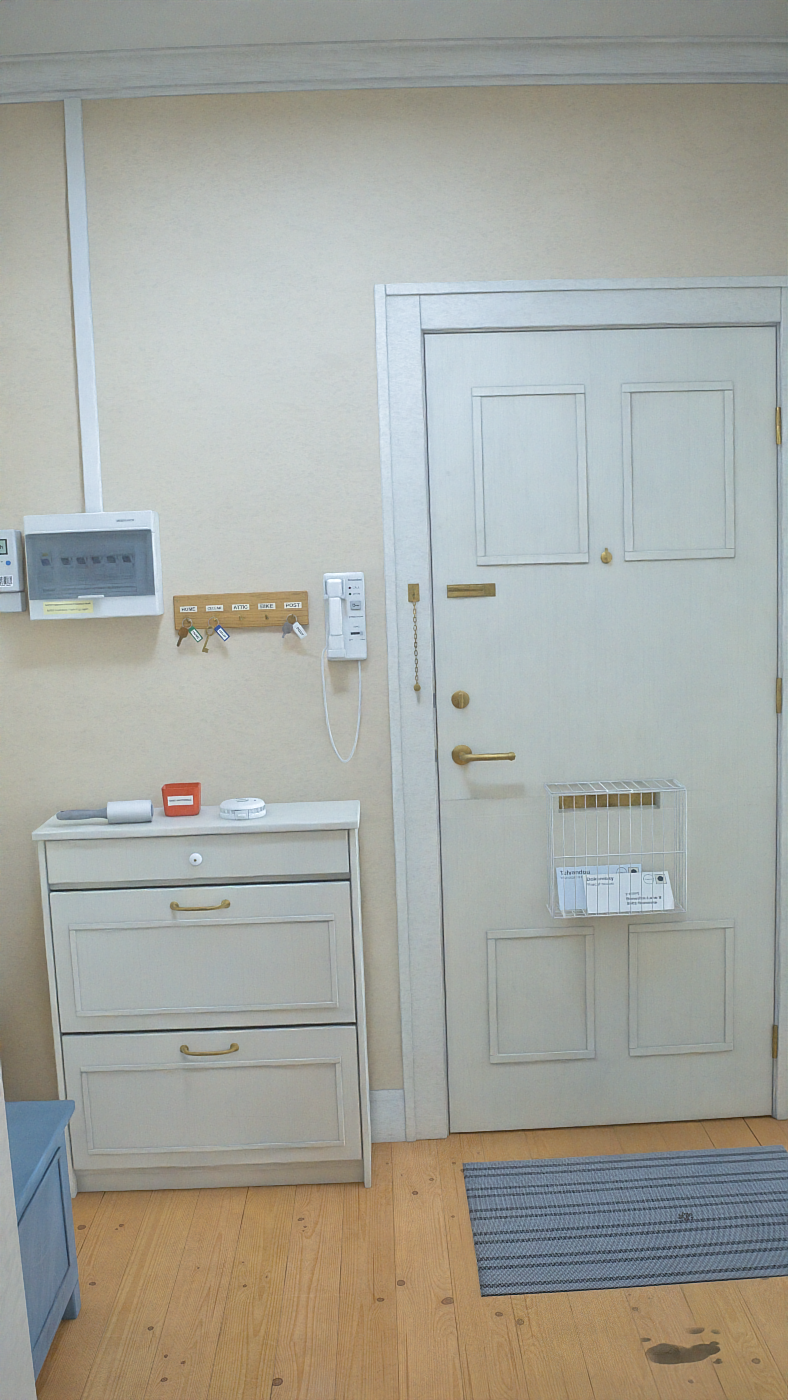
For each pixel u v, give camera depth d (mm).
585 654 2923
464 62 2710
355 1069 2783
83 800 2934
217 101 2735
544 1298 2362
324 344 2812
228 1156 2802
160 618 2883
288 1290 2420
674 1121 3096
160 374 2810
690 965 3030
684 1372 2118
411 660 2895
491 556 2882
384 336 2790
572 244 2797
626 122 2765
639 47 2696
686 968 3031
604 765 2959
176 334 2800
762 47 2703
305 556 2873
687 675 2936
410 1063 3016
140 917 2723
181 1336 2276
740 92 2762
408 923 2978
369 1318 2318
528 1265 2474
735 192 2791
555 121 2760
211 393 2819
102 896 2715
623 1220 2631
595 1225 2616
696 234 2801
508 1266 2473
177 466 2839
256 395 2823
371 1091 3041
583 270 2806
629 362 2837
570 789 2964
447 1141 3040
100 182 2751
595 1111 3073
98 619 2879
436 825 2949
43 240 2764
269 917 2728
